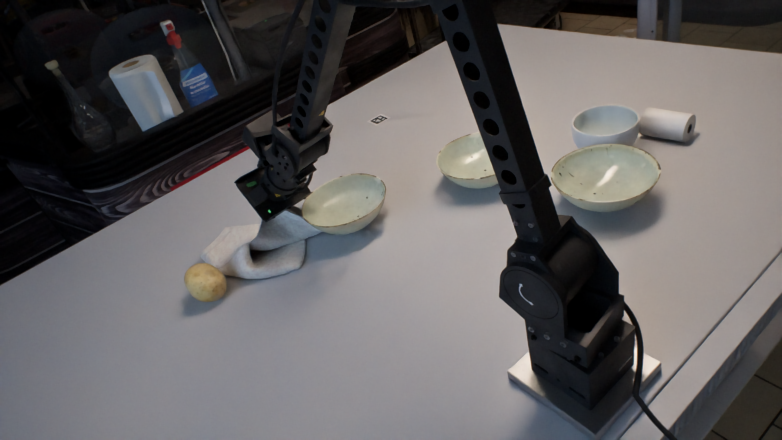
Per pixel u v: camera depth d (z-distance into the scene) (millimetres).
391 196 1048
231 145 1604
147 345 878
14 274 2295
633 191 844
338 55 613
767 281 677
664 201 838
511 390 643
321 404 697
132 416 763
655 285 713
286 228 988
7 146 1778
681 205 822
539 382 625
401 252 903
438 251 881
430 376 688
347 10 546
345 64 2045
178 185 1547
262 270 925
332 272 907
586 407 584
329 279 894
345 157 1227
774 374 1319
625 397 584
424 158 1133
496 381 658
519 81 1313
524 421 607
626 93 1135
